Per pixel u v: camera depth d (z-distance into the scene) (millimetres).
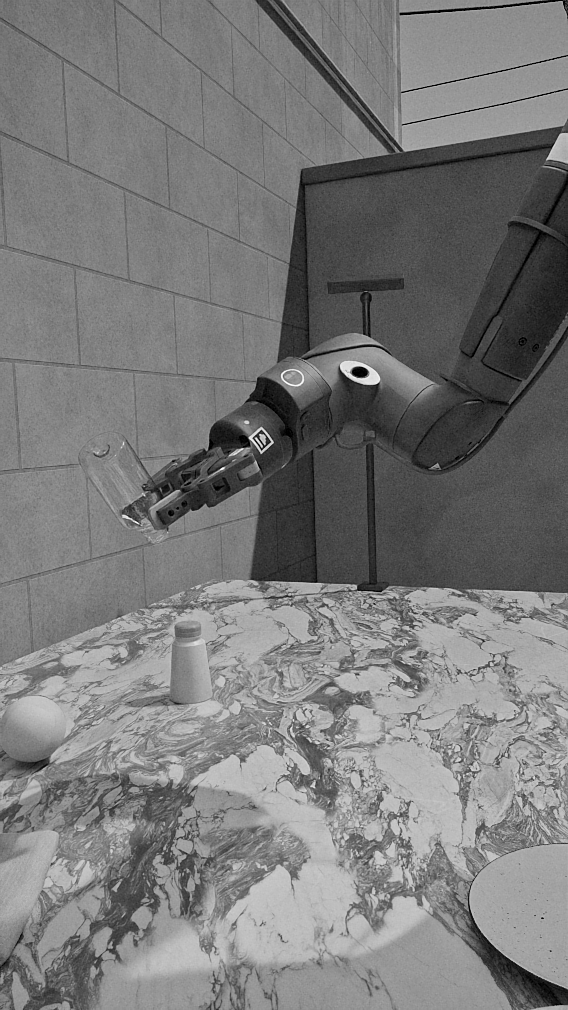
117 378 1797
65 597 1631
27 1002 556
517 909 628
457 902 654
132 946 613
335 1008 540
